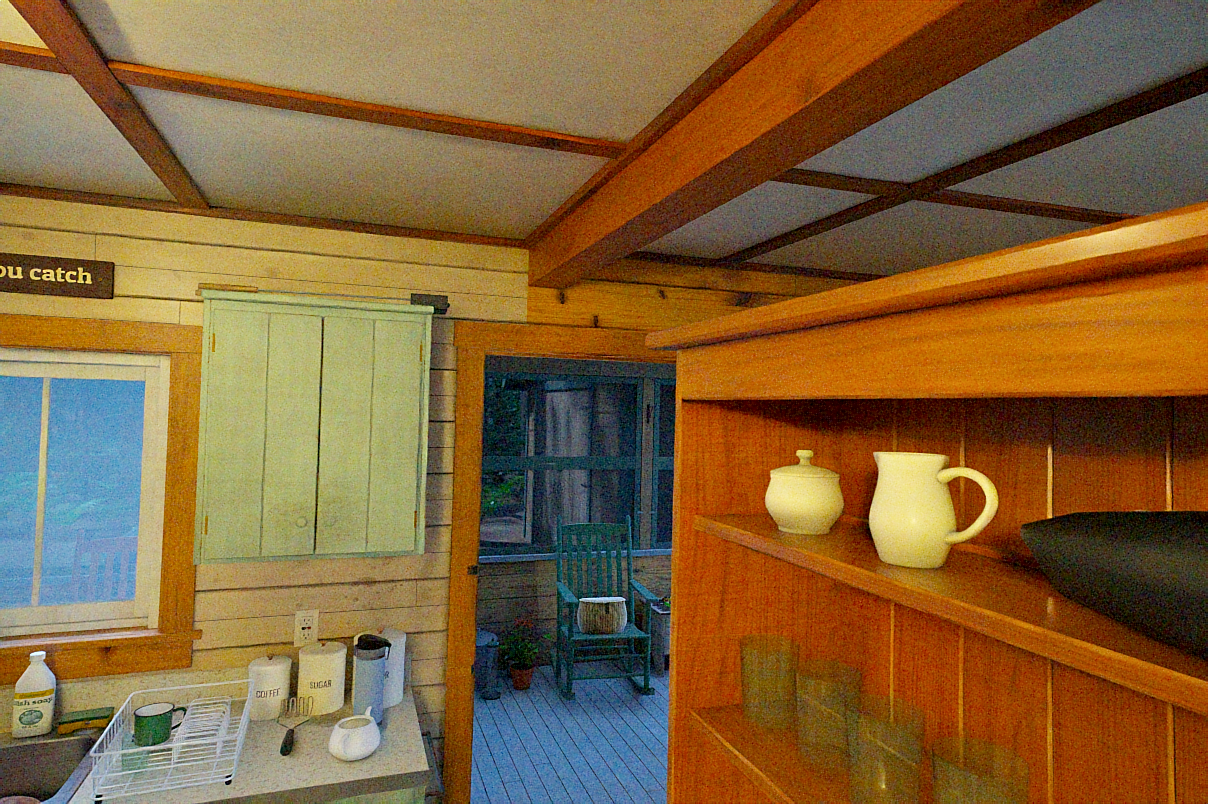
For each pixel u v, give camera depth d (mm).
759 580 1021
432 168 1905
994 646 811
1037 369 481
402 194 2148
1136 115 1456
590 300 2774
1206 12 1127
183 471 2322
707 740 993
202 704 2333
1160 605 434
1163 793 650
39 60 1353
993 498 646
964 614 556
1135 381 423
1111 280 438
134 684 2276
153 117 1634
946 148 1680
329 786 1868
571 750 4111
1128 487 681
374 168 1921
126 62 1377
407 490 2213
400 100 1493
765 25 1130
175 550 2314
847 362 660
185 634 2310
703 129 1374
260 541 2088
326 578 2468
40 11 1182
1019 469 787
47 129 1736
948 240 2538
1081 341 454
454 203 2225
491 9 1145
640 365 5684
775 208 2188
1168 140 1621
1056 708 742
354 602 2496
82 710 2199
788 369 748
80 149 1864
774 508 860
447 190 2094
